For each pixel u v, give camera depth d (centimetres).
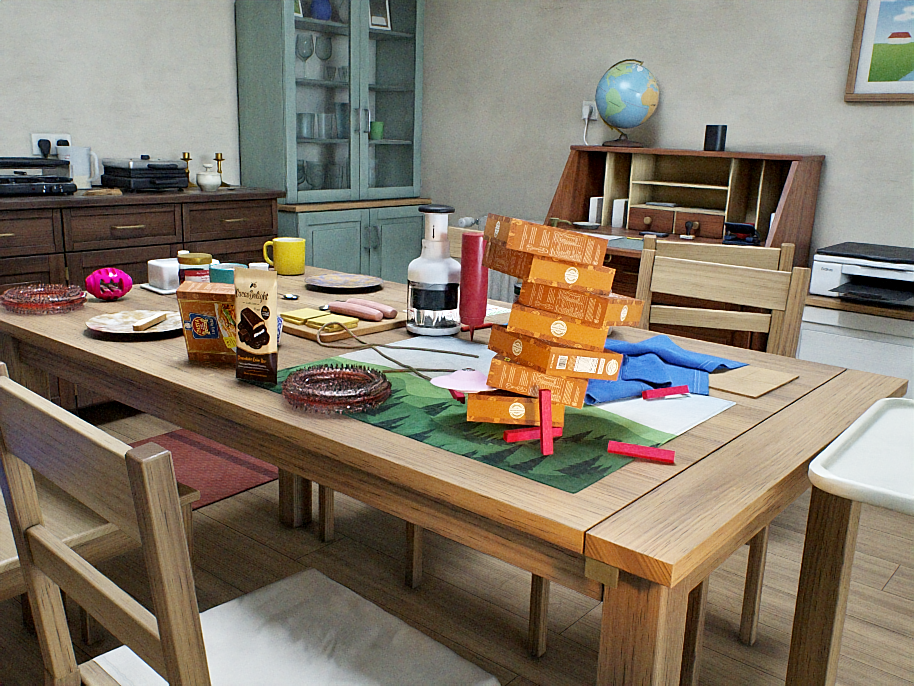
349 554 237.5
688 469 106.4
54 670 106.0
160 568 73.1
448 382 115.4
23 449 91.8
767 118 339.7
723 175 352.0
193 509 260.4
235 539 243.8
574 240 107.5
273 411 121.9
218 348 144.3
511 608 213.8
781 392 140.2
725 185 345.5
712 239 335.3
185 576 74.8
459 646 197.5
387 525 255.3
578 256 108.0
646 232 342.3
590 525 90.3
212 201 342.3
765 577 234.0
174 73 367.9
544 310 114.9
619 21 372.1
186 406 144.1
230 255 352.7
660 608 90.6
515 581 226.6
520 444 112.4
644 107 350.3
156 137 366.7
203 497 268.0
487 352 157.7
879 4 308.1
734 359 159.8
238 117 396.0
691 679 171.4
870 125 317.2
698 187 339.3
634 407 129.2
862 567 241.9
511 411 115.7
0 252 283.3
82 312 178.0
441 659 115.1
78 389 312.3
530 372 112.1
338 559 234.6
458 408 125.8
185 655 76.4
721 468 107.2
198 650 77.4
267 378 134.1
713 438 117.7
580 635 203.6
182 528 73.6
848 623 213.7
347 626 122.0
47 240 294.8
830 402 135.9
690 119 359.3
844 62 319.2
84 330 163.4
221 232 346.6
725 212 334.1
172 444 310.3
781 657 198.6
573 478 102.1
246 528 250.5
